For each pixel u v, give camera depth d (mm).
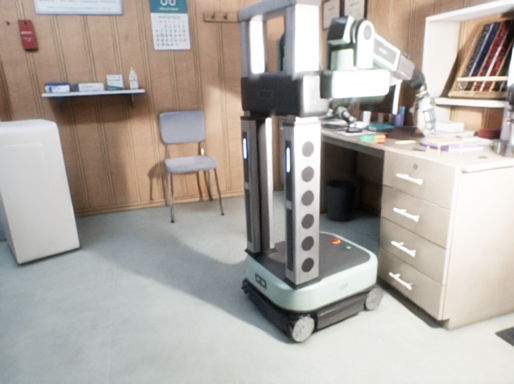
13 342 1688
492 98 1774
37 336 1723
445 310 1603
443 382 1377
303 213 1464
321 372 1446
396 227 1798
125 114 3218
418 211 1640
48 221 2443
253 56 1591
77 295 2051
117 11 2991
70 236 2553
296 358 1524
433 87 2149
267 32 3421
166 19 3116
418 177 1613
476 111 2075
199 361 1528
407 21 2487
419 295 1703
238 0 3267
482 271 1613
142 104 3239
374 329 1680
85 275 2266
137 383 1428
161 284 2130
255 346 1602
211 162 3082
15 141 2242
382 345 1578
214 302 1935
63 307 1943
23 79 2915
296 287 1532
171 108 3325
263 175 1745
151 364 1522
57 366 1532
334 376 1424
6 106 2926
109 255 2523
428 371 1431
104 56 3051
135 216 3258
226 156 3607
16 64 2875
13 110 2948
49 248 2483
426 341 1592
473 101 1825
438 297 1590
